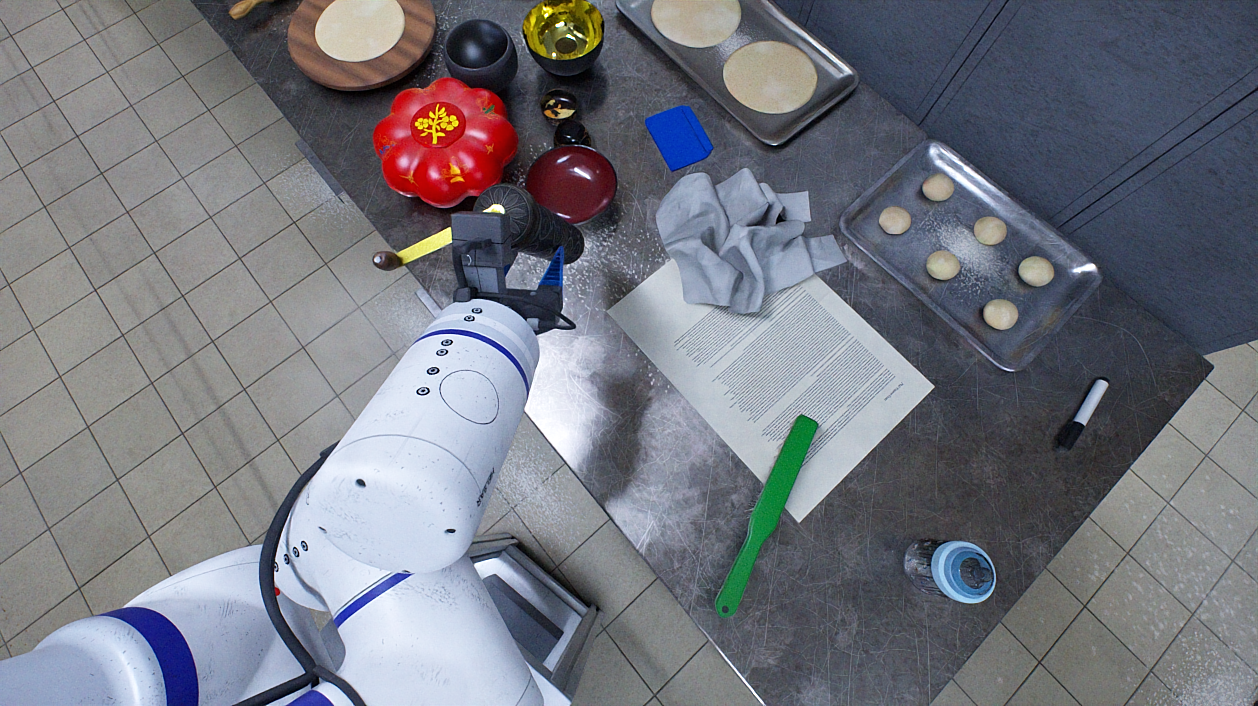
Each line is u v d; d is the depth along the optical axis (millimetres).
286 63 1051
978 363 866
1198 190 775
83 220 1869
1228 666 1456
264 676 541
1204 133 729
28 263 1819
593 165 945
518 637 1252
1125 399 849
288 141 1971
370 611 386
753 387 853
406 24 1037
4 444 1634
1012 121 917
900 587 765
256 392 1684
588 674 1448
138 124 1993
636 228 940
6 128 1987
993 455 822
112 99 2028
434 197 883
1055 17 775
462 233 449
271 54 1057
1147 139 784
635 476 811
